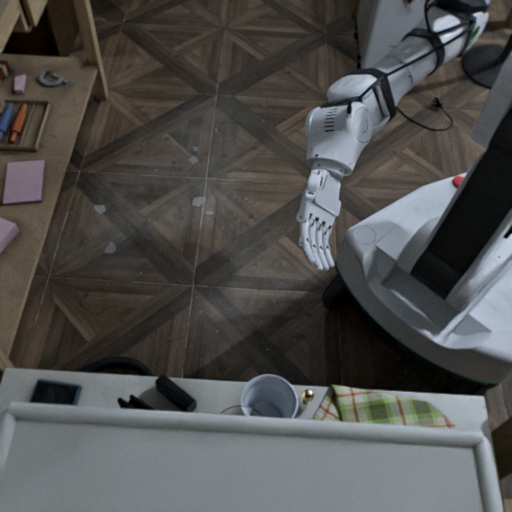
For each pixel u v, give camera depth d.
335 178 0.980
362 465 0.506
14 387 0.957
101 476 0.494
